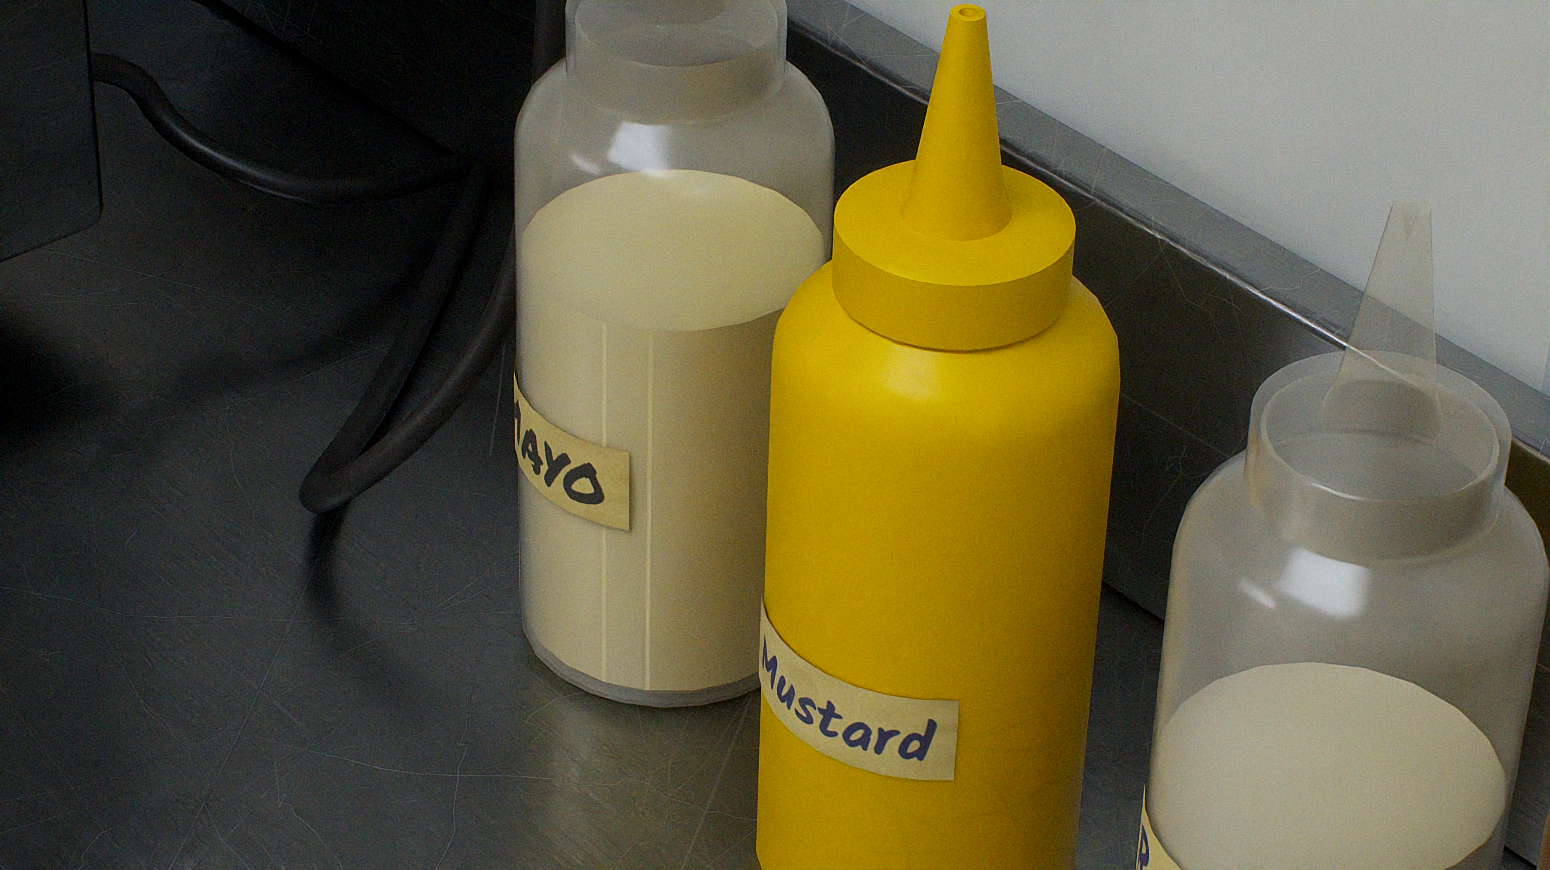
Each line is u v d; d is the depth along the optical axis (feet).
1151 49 2.813
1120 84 2.853
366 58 3.462
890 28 2.958
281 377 3.131
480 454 3.050
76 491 2.995
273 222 3.325
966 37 2.286
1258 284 2.676
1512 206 2.595
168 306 3.212
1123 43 2.834
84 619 2.864
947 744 2.467
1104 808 2.718
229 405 3.097
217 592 2.895
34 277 3.243
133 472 3.018
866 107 2.929
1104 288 2.792
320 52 3.520
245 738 2.756
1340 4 2.649
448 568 2.927
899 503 2.366
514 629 2.867
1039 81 2.923
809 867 2.567
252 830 2.674
